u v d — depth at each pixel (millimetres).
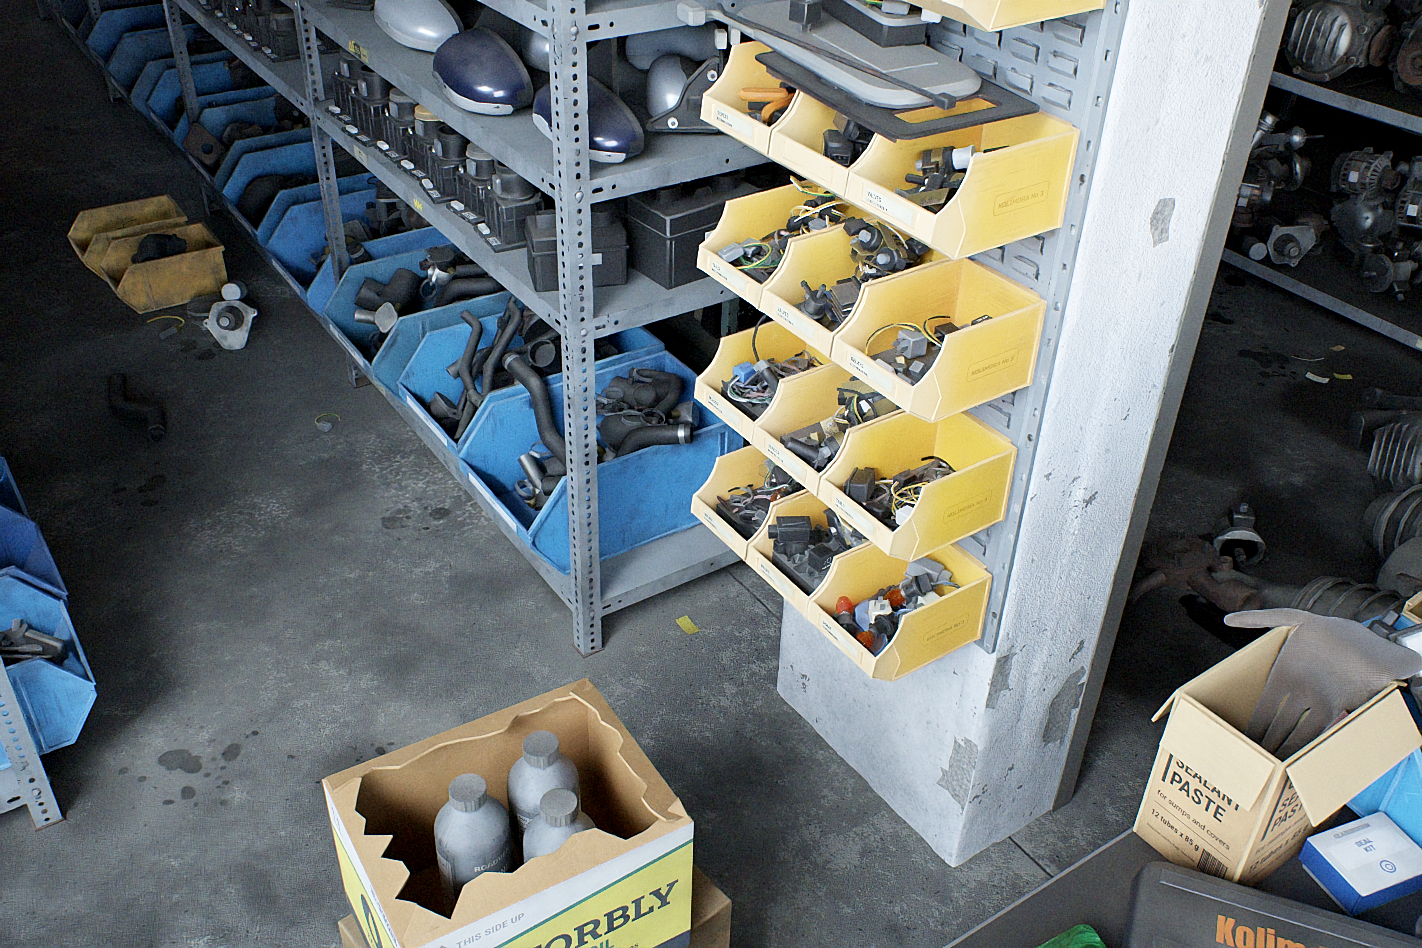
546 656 2545
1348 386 3491
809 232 1874
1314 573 2829
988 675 1918
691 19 1629
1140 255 1588
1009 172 1409
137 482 2974
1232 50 1495
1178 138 1517
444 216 2472
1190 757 1167
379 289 3103
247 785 2258
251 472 3019
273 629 2585
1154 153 1511
